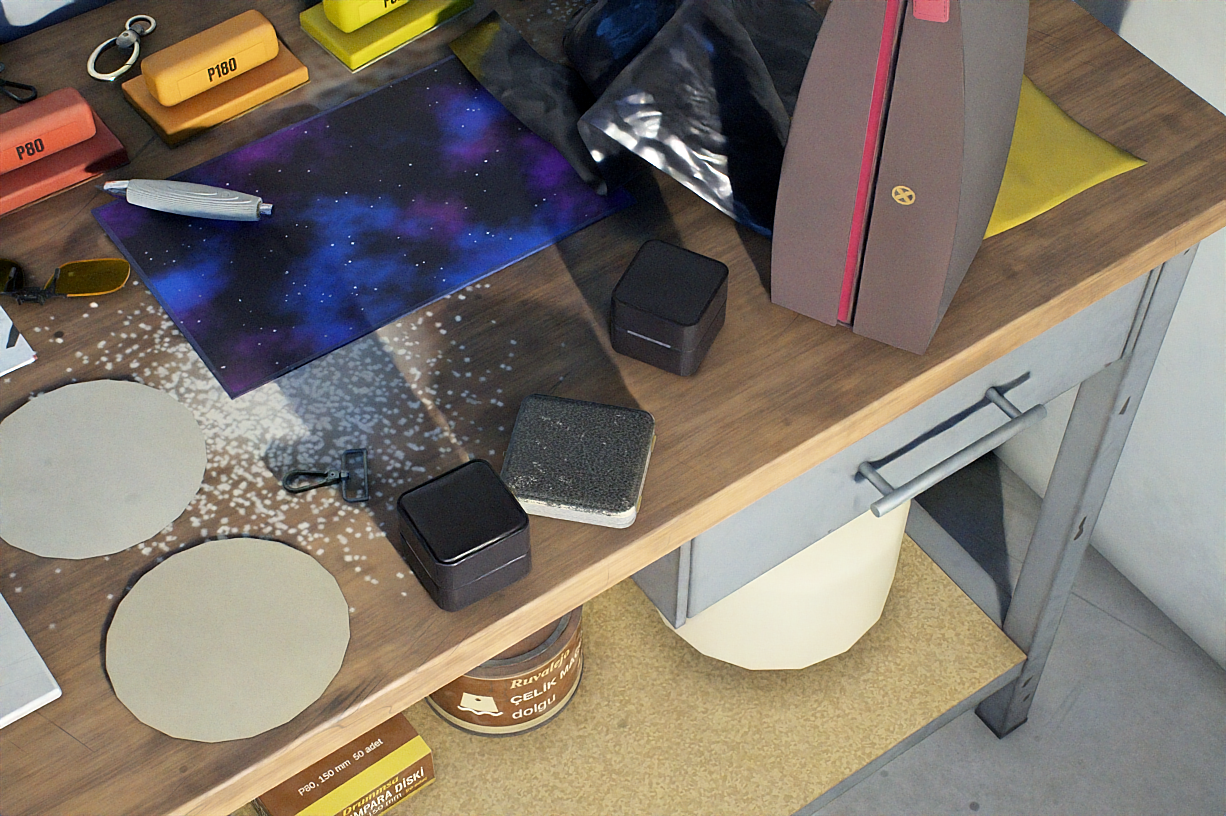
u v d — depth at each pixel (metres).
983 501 2.354
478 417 1.310
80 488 1.268
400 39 1.535
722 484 1.277
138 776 1.141
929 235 1.256
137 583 1.223
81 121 1.427
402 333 1.356
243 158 1.457
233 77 1.493
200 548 1.239
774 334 1.359
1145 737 2.157
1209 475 2.062
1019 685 2.063
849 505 1.483
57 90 1.432
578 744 1.940
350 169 1.452
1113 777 2.125
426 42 1.545
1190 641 2.234
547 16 1.566
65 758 1.148
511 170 1.453
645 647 2.011
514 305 1.373
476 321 1.363
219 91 1.483
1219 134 1.486
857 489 1.472
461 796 1.904
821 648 1.933
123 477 1.274
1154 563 2.224
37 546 1.240
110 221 1.415
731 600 1.861
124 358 1.338
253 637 1.199
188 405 1.313
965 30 1.130
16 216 1.420
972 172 1.232
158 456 1.285
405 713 1.960
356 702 1.172
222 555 1.236
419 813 1.892
